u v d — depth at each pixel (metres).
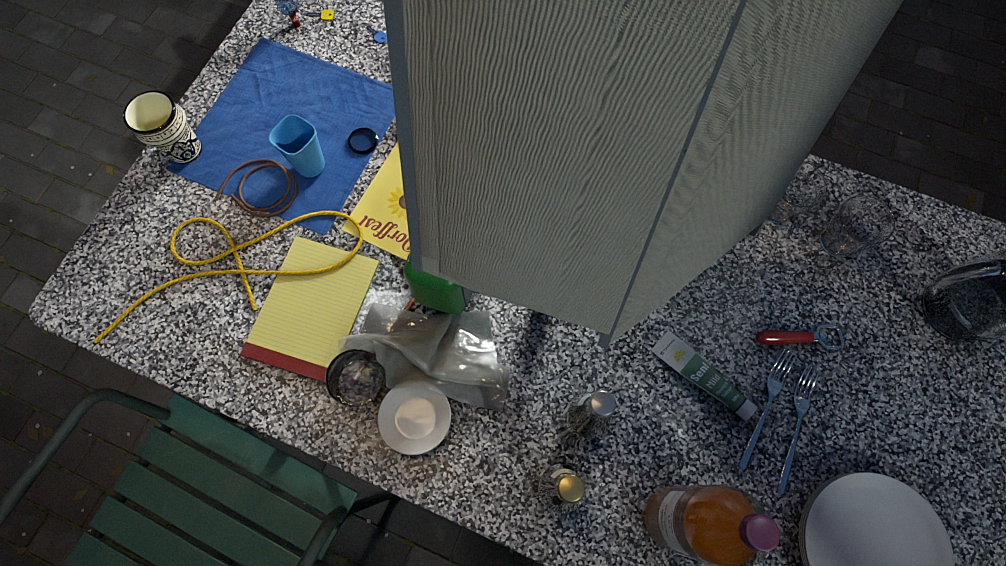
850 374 0.930
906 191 1.037
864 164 1.906
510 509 0.861
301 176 1.039
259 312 0.958
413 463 0.882
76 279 0.975
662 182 0.329
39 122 1.941
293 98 1.093
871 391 0.921
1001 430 0.902
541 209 0.398
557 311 0.535
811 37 0.287
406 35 0.314
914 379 0.928
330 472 1.584
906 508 0.838
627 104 0.290
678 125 0.289
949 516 0.861
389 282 0.976
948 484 0.876
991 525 0.858
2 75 2.001
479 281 0.543
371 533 1.535
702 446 0.892
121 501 1.145
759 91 0.297
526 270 0.485
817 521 0.829
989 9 2.120
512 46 0.286
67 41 2.050
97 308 0.958
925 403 0.915
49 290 0.968
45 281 1.758
